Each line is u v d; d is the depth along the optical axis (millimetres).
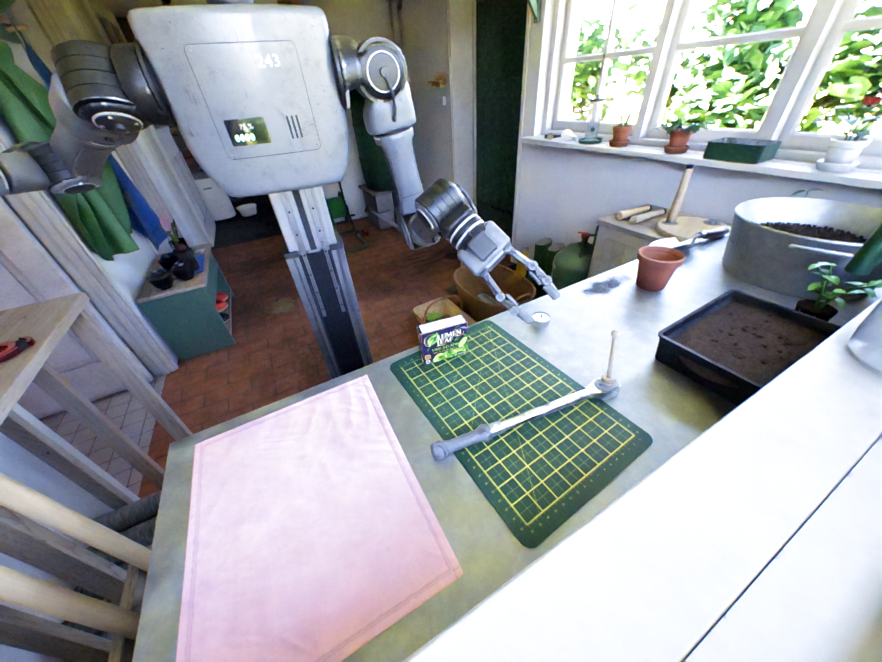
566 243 2188
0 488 417
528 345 619
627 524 273
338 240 938
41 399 1642
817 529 261
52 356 1581
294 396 553
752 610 225
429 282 2589
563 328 654
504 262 2786
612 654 213
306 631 309
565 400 483
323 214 869
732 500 282
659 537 264
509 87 2455
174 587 345
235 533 383
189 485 436
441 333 560
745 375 476
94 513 1024
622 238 1420
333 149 636
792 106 1177
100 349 827
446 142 3067
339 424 499
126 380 892
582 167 1890
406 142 694
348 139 649
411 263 2891
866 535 256
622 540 264
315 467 444
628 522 274
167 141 3229
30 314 703
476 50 2654
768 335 541
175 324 1871
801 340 527
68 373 1642
